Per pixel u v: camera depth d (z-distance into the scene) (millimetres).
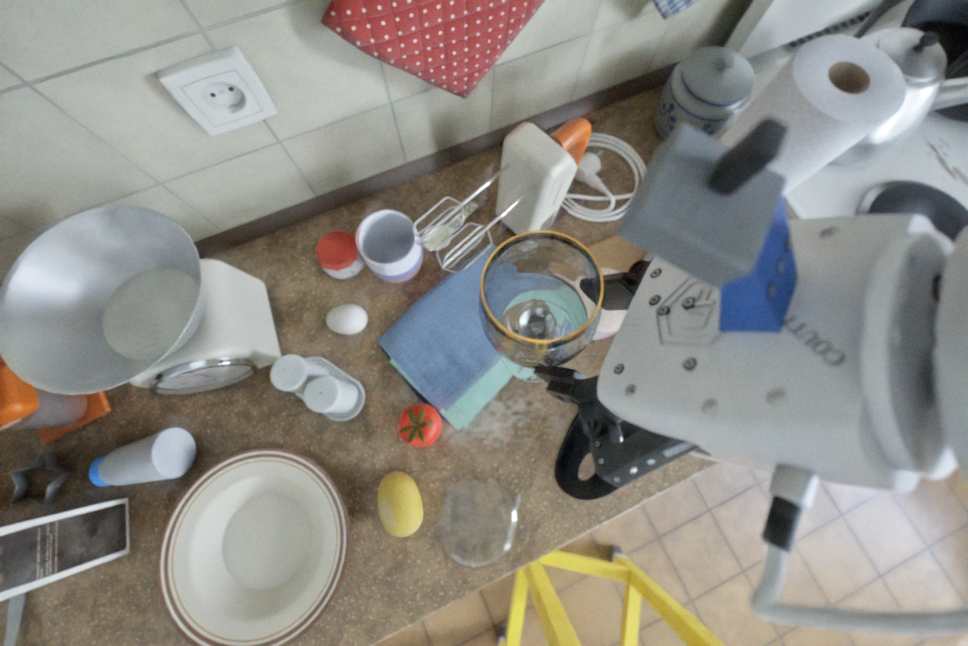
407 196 654
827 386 116
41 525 418
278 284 610
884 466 114
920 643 1247
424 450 549
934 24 750
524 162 459
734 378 138
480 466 544
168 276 464
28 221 456
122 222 424
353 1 359
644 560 1298
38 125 373
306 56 420
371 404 564
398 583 506
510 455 549
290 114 474
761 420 126
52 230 405
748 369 136
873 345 107
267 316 571
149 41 350
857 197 669
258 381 571
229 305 495
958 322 94
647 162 678
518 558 515
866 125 428
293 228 636
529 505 532
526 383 575
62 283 422
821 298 130
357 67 456
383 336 585
